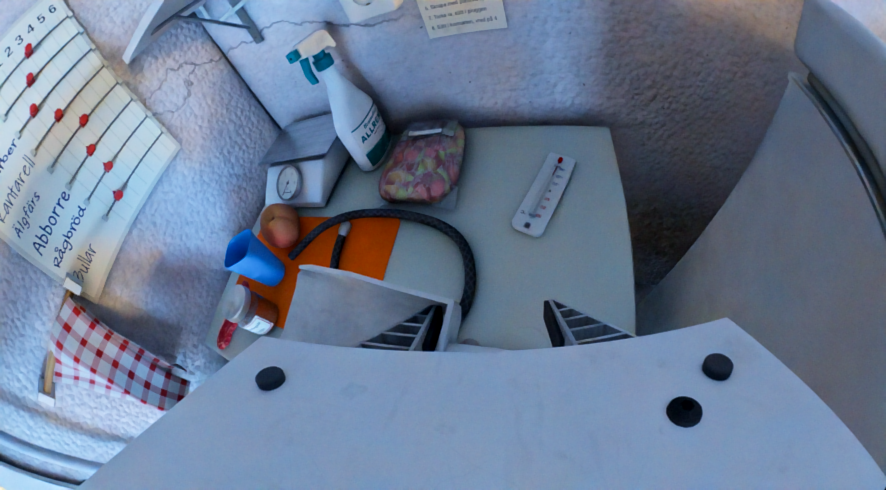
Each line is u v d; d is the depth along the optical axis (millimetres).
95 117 231
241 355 54
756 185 131
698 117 353
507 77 436
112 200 289
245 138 572
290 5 370
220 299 500
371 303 145
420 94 510
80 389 194
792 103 73
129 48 221
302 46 333
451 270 382
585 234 347
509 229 387
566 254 343
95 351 219
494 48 395
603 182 377
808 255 73
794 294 83
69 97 172
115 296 302
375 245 441
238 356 53
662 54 298
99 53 200
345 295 149
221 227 534
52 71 123
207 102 459
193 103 429
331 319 147
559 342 87
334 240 474
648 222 644
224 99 498
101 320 268
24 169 116
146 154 340
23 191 119
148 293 368
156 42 309
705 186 468
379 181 474
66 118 177
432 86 488
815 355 52
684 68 298
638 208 606
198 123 450
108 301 287
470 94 486
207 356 484
